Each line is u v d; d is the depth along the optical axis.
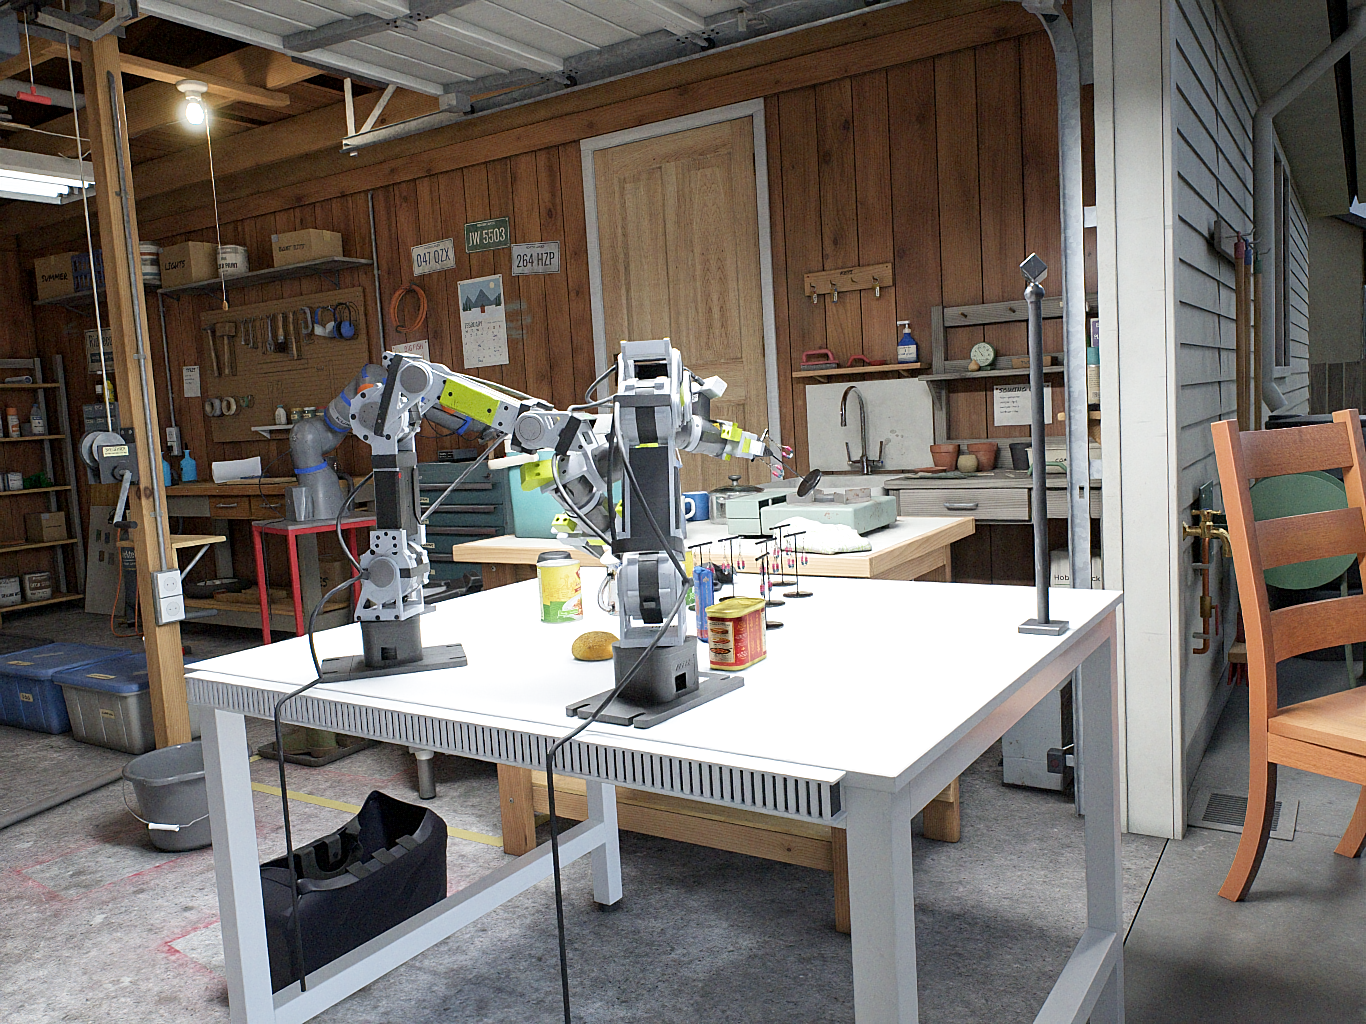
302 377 6.126
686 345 4.743
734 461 4.681
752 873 2.684
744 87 4.425
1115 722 1.839
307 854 2.307
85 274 6.912
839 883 2.347
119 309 3.656
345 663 1.593
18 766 3.950
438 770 3.619
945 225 4.058
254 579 6.630
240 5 2.886
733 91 4.454
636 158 4.774
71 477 7.557
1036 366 1.533
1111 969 1.822
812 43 4.267
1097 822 1.851
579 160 4.941
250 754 3.145
